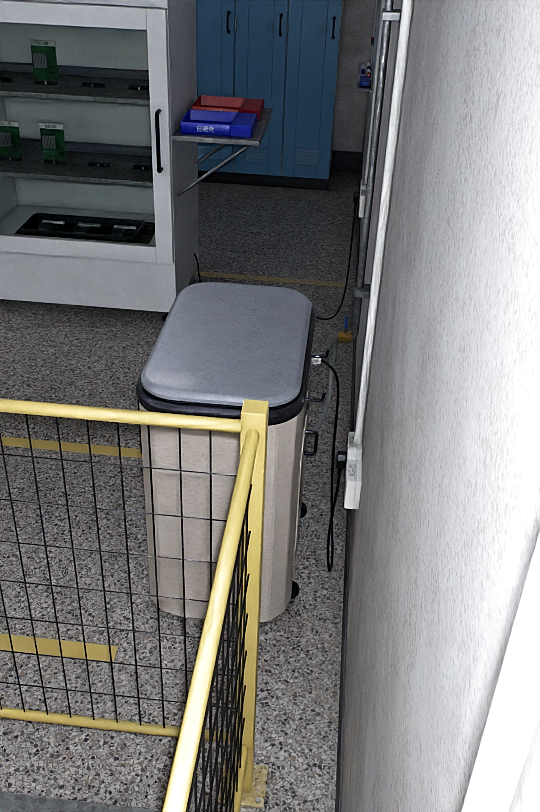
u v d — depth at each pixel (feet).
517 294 1.516
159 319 12.098
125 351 11.277
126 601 7.480
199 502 6.487
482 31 2.218
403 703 2.671
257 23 15.507
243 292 7.439
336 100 17.581
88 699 6.596
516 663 1.049
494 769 1.157
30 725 6.380
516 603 1.330
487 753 1.154
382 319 5.589
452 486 2.066
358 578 5.790
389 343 4.723
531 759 1.170
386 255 5.765
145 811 5.546
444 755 1.856
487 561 1.577
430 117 3.453
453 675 1.830
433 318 2.754
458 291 2.247
